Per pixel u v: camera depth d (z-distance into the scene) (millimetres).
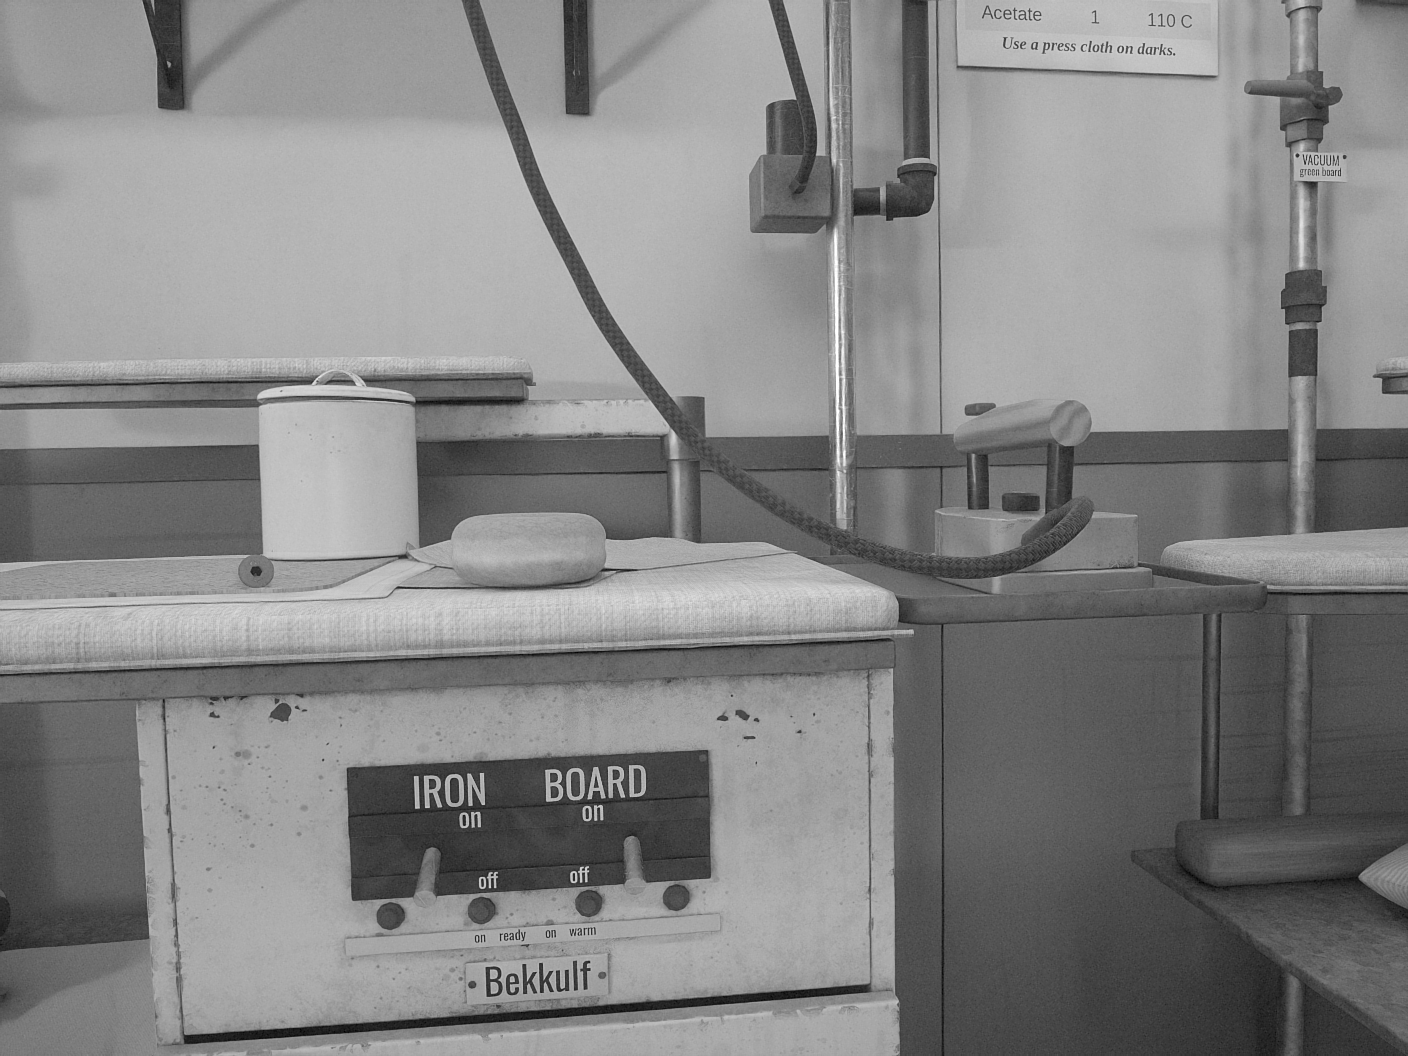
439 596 571
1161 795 1164
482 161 1037
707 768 586
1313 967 749
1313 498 1100
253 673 532
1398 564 720
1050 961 1159
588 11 1042
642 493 1075
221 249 1012
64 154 989
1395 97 1153
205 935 559
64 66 985
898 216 1018
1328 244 1153
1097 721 1150
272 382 888
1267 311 1148
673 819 583
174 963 558
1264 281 1146
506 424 945
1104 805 1156
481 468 1051
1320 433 1161
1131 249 1125
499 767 571
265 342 1022
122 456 1009
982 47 1088
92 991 729
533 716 574
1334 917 830
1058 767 1147
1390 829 906
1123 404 1133
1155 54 1111
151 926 555
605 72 1047
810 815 597
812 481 1096
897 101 1085
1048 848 1151
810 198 964
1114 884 1163
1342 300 1159
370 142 1023
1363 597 729
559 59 1041
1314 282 1082
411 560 794
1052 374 1122
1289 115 1079
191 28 997
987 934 1148
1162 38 1111
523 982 579
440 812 567
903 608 625
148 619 522
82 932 845
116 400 878
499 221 1043
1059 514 626
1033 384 1120
